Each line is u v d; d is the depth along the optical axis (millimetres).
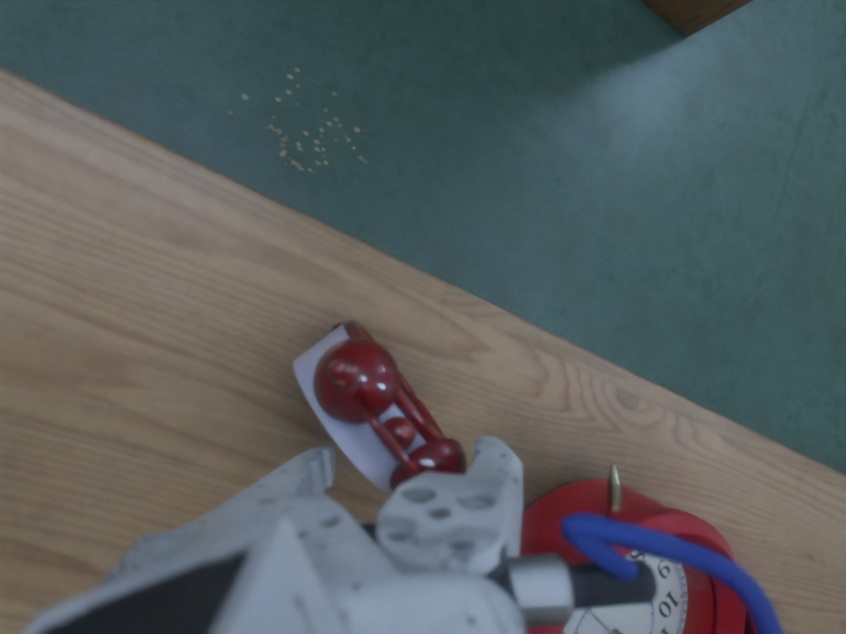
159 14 942
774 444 302
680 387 1408
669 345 1389
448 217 1154
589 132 1275
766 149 1489
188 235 190
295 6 1024
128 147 182
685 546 90
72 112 176
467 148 1164
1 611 174
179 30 954
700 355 1429
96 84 912
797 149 1533
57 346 177
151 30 939
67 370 178
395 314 218
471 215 1173
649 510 202
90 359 180
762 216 1493
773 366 1531
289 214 202
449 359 228
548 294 1251
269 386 202
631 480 266
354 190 1079
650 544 88
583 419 254
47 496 177
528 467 244
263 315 200
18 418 174
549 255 1248
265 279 200
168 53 950
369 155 1087
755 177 1477
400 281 219
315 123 1046
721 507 289
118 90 924
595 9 1268
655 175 1351
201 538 86
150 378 187
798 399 1575
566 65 1245
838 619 329
